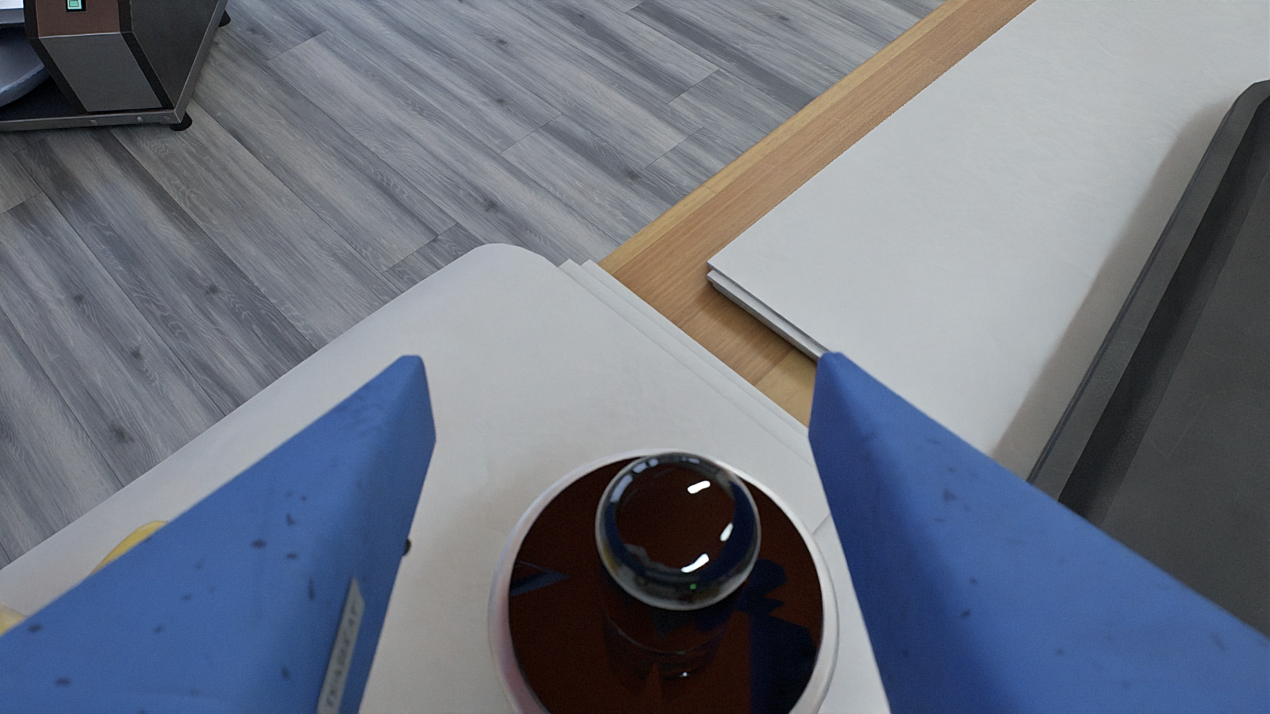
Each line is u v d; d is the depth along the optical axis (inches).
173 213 63.92
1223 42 17.26
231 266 60.75
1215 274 12.95
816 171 15.71
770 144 16.15
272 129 69.54
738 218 15.00
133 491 11.95
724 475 4.58
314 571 3.19
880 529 3.70
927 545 3.26
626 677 5.33
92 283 59.86
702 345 13.38
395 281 59.86
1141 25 17.60
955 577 3.06
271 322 57.75
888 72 17.47
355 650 3.55
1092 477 10.74
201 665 2.65
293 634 2.93
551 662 5.38
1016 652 2.69
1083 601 2.87
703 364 12.53
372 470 3.88
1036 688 2.55
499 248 14.08
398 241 62.11
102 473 50.98
